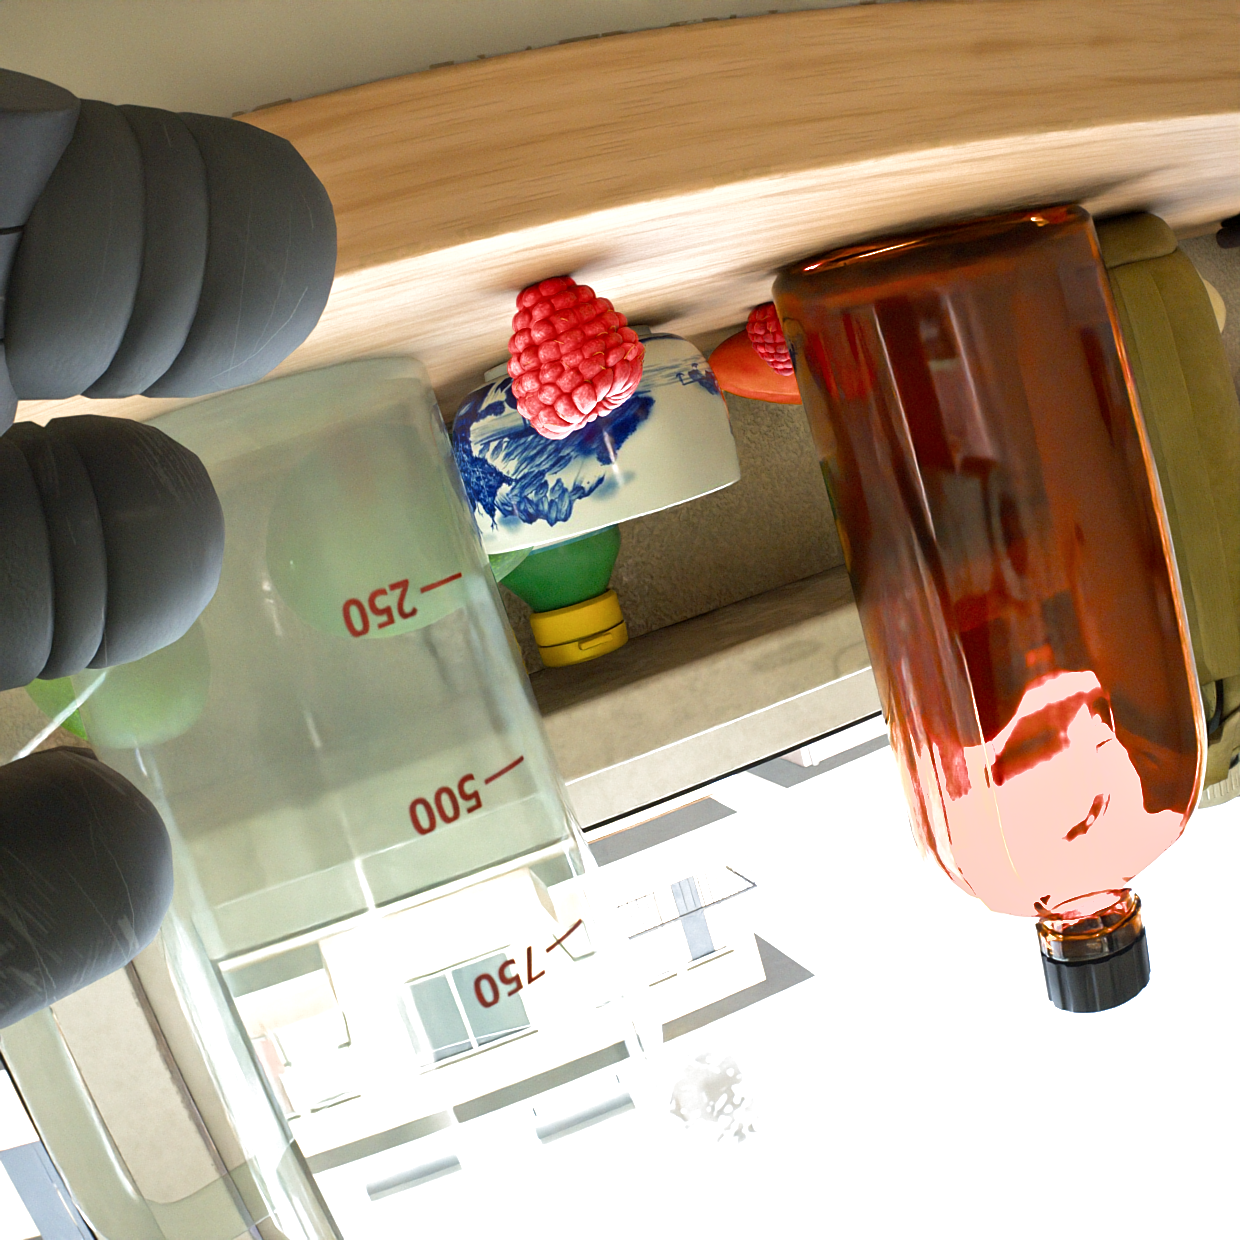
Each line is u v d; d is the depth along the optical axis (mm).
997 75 173
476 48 157
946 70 170
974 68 171
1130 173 256
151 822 87
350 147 143
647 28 165
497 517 325
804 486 609
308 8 149
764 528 603
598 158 153
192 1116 588
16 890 75
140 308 58
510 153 149
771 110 161
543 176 151
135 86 142
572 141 152
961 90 171
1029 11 175
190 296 60
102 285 55
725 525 596
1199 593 345
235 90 147
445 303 191
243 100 147
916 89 168
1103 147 204
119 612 77
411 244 146
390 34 153
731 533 597
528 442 313
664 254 209
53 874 78
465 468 331
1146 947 312
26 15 136
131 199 55
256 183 62
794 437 607
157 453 79
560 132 151
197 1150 586
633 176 155
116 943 82
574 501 313
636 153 155
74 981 80
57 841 79
